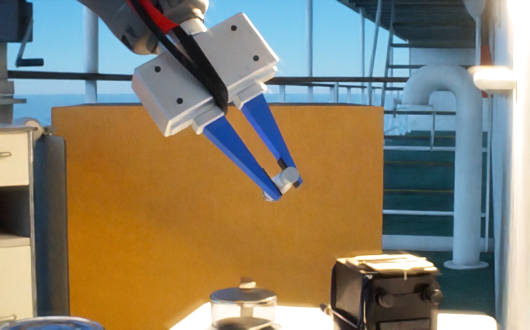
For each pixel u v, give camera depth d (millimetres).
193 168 2566
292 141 2570
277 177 881
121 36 909
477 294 4422
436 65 5066
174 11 889
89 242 2574
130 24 891
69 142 2548
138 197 2568
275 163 2574
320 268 2603
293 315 1482
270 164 2573
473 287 4584
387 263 1244
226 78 898
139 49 917
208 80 882
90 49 4485
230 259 2592
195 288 2596
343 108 2569
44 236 2462
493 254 5521
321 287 2608
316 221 2592
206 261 2590
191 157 2564
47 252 2449
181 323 1428
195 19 913
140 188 2566
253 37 920
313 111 2567
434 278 1244
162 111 873
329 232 2596
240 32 919
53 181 2382
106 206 2567
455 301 4278
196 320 1446
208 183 2572
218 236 2585
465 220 5073
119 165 2558
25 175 2235
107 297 2589
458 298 4340
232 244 2589
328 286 2609
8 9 3057
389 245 5714
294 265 2600
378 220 2598
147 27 888
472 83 5018
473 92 5012
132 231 2575
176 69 890
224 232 2585
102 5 903
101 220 2570
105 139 2551
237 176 2573
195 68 882
